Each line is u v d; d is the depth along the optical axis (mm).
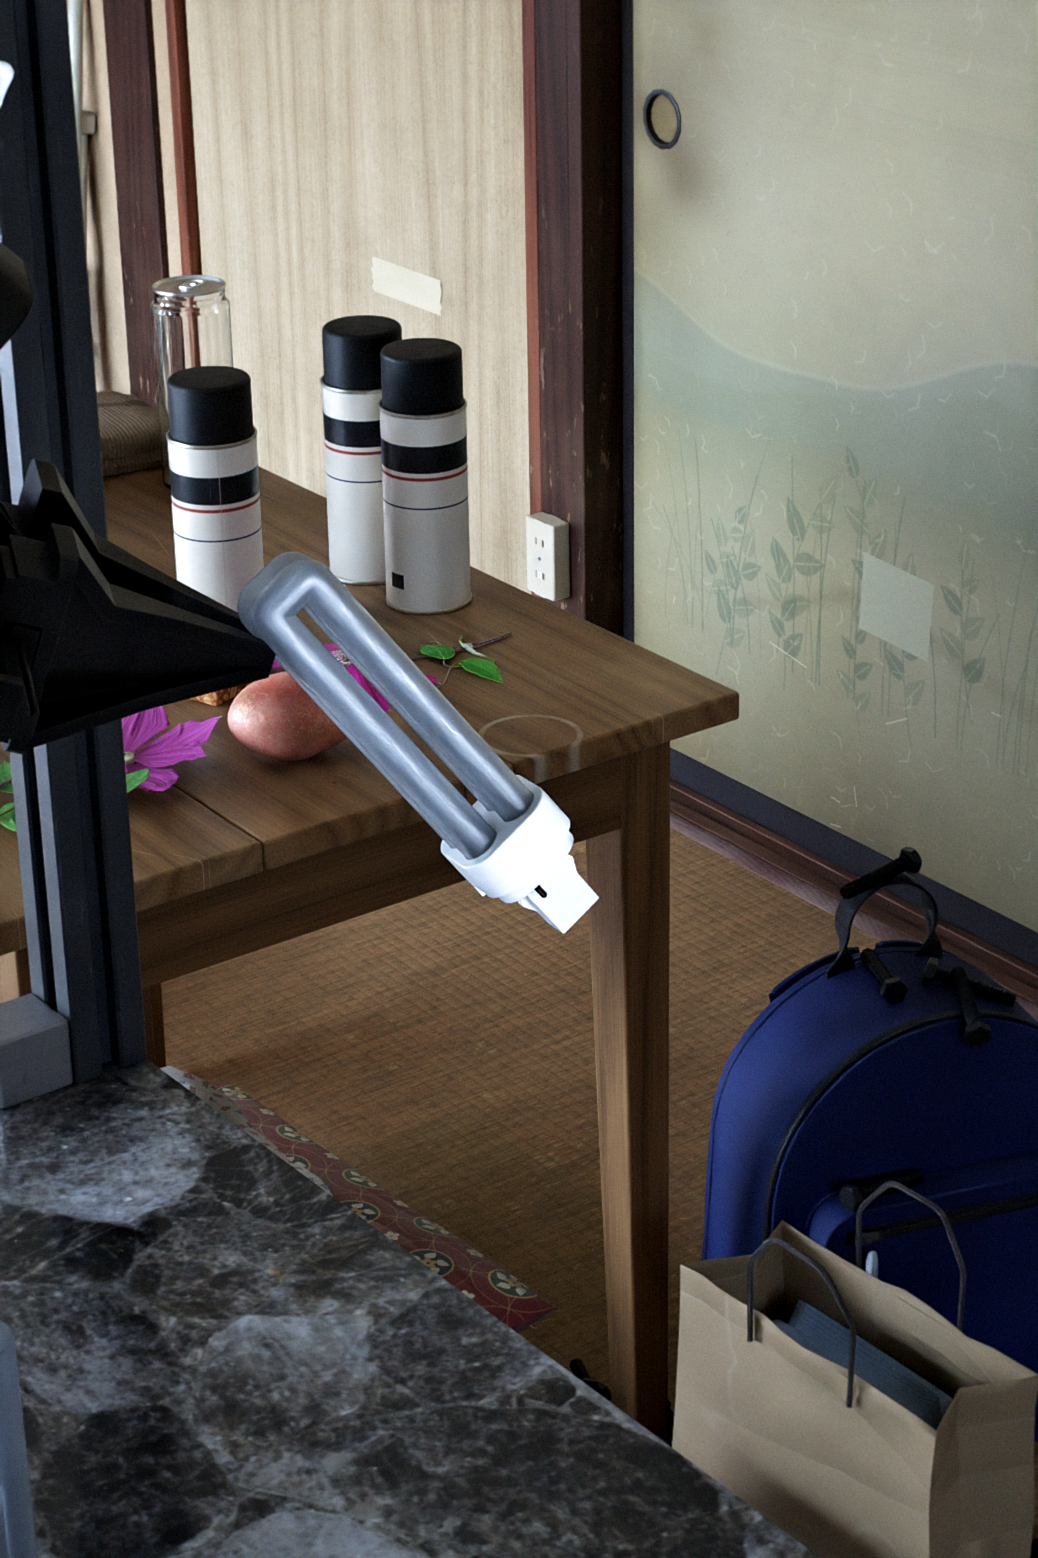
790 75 3251
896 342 3223
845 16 3159
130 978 1477
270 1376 1261
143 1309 1306
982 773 3289
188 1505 1185
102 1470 1206
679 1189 2907
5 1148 1428
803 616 3468
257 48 4022
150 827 2012
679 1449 2278
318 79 3922
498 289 3716
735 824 3641
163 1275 1329
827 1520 2155
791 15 3225
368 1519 1175
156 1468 1206
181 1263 1338
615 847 2237
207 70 4140
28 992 1960
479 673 2236
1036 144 2986
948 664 3288
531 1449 1213
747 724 3605
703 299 3467
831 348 3310
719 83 3348
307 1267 1333
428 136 3754
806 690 3498
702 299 3469
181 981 3304
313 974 3314
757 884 3493
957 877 3367
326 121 3932
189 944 2023
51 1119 1451
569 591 3727
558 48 3470
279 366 4186
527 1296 2476
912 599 3308
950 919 3393
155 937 2005
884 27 3116
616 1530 1166
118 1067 1495
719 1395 2224
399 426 2292
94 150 4448
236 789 2065
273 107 4027
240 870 1985
